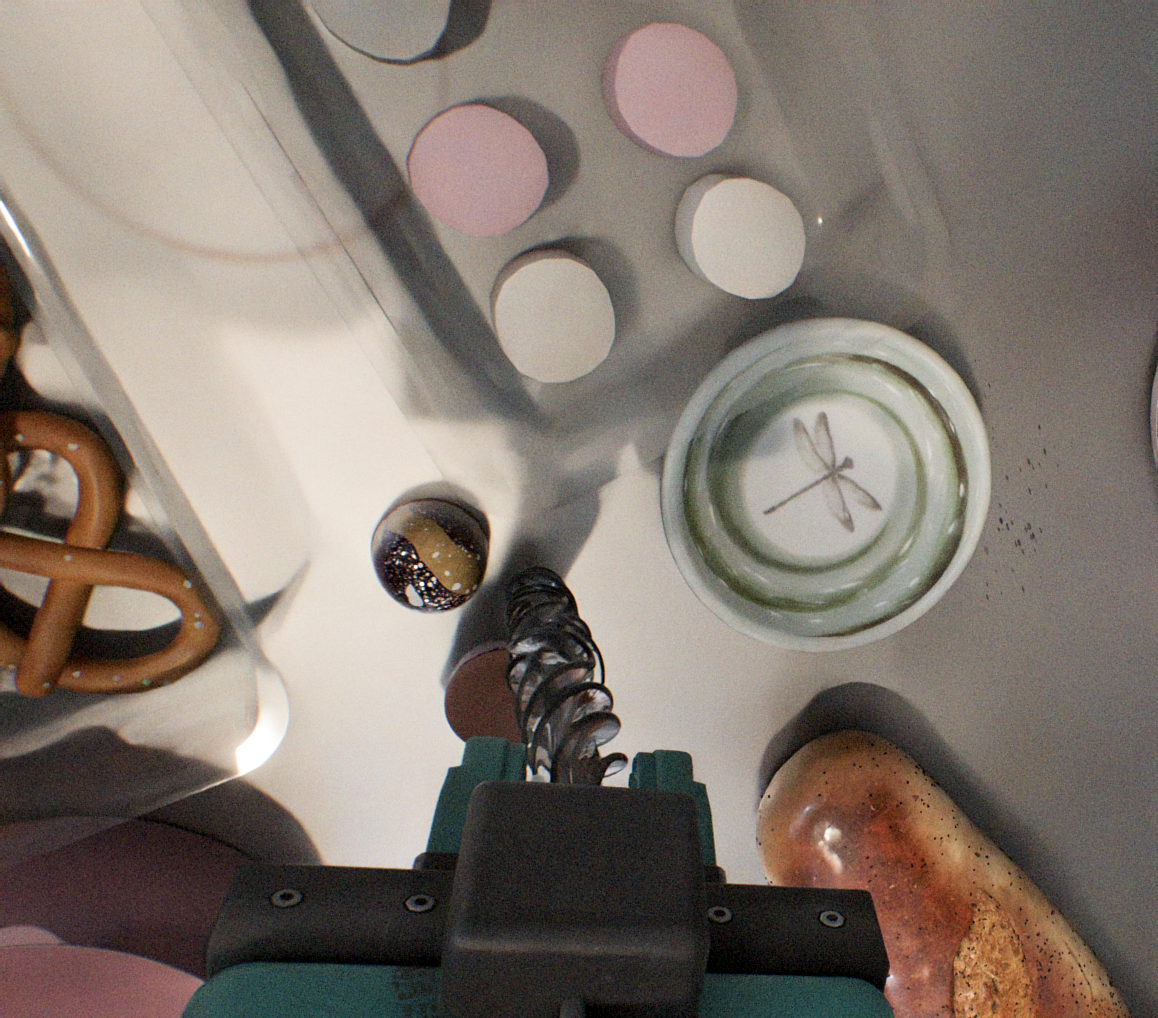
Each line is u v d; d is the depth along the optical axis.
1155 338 0.410
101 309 0.309
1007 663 0.432
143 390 0.317
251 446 0.330
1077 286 0.395
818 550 0.385
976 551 0.414
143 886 0.330
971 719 0.435
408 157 0.300
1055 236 0.387
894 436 0.381
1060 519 0.421
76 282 0.305
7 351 0.291
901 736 0.428
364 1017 0.166
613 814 0.182
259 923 0.179
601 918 0.161
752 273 0.326
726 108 0.311
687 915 0.165
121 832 0.342
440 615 0.361
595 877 0.168
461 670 0.346
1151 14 0.374
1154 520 0.434
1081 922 0.483
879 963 0.199
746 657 0.398
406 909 0.187
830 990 0.190
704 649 0.393
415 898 0.189
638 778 0.245
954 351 0.388
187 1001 0.316
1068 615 0.435
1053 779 0.456
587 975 0.160
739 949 0.195
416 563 0.333
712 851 0.228
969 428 0.374
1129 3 0.371
